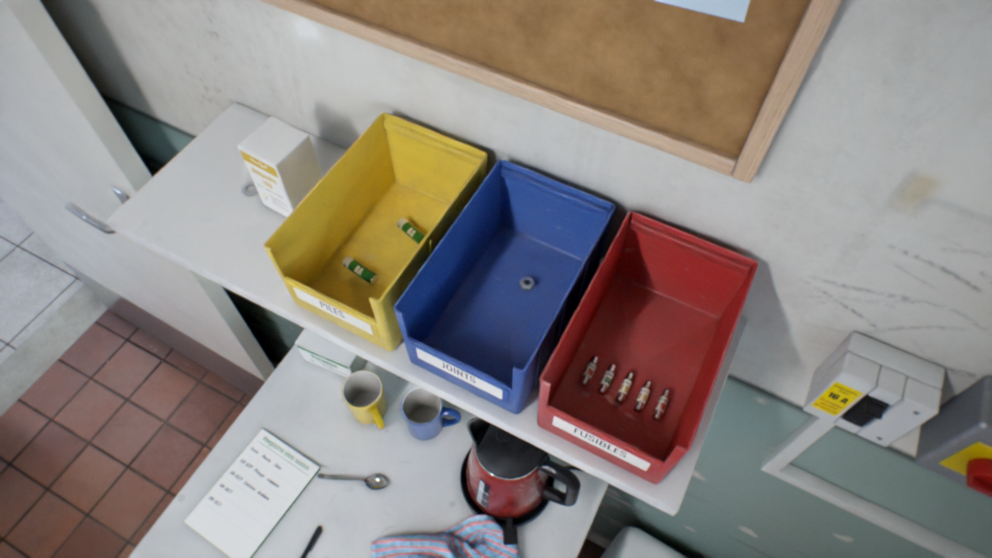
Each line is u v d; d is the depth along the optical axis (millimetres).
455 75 738
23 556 1874
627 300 821
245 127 976
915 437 839
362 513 1246
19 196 1674
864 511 1002
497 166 780
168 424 2093
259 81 935
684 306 818
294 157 807
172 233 868
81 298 2338
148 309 1929
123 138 1093
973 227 575
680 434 685
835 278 697
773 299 769
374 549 1193
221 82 986
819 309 745
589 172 754
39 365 2195
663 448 719
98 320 2291
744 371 909
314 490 1267
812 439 914
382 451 1311
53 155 1251
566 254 856
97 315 2302
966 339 675
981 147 519
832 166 596
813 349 803
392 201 899
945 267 621
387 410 1358
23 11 873
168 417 2106
